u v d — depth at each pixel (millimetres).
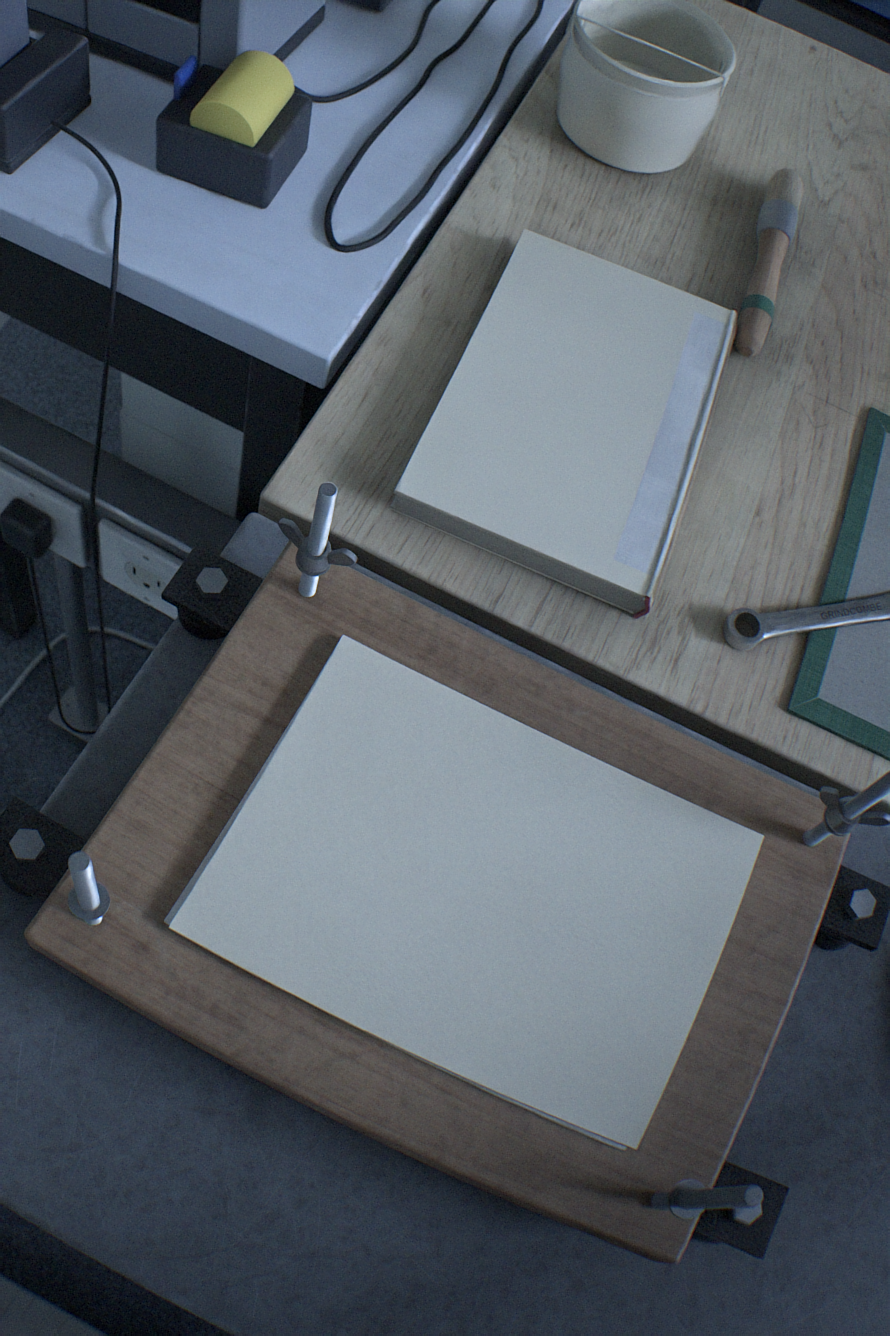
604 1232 361
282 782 480
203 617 552
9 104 728
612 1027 411
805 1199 392
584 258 711
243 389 800
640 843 460
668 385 650
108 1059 447
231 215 752
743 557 602
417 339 692
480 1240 394
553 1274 382
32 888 469
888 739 529
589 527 591
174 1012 424
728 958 431
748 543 608
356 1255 392
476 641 527
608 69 735
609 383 650
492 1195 406
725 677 558
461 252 737
